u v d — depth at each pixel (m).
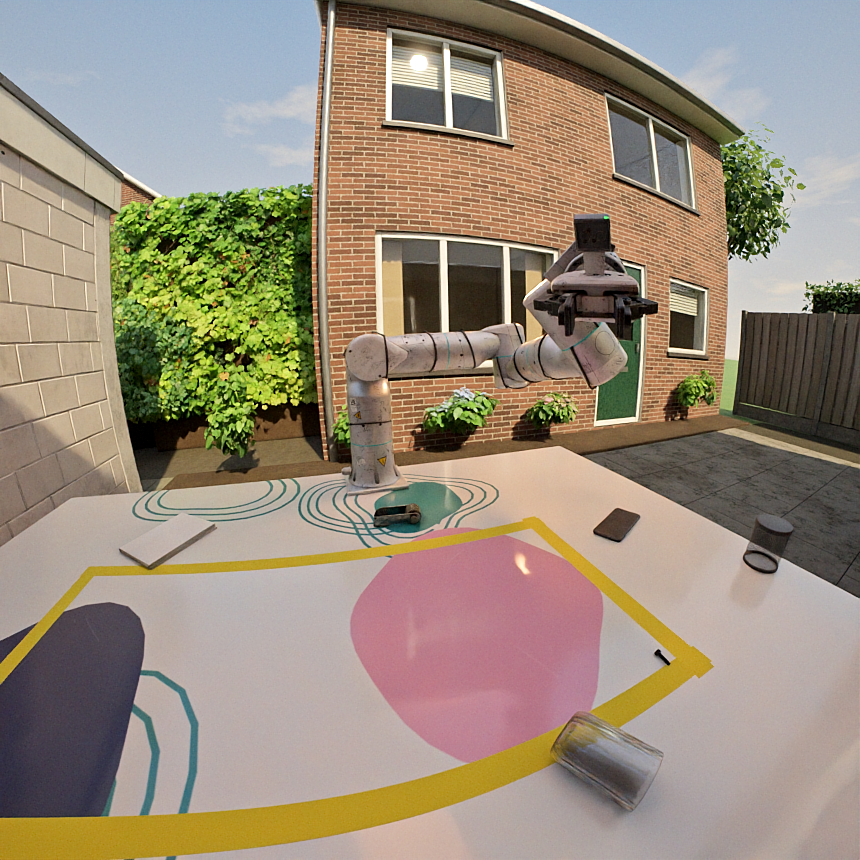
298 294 3.821
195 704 0.308
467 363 0.933
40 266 1.121
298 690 0.359
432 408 3.219
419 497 0.944
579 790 0.227
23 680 0.257
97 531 0.666
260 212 3.294
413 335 0.893
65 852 0.124
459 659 0.423
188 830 0.172
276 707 0.329
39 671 0.278
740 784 0.187
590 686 0.353
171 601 0.484
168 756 0.235
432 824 0.209
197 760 0.240
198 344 3.273
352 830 0.200
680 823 0.174
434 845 0.190
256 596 0.533
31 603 0.388
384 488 0.979
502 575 0.607
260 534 0.739
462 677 0.391
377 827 0.205
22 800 0.144
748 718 0.248
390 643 0.453
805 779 0.168
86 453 1.580
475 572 0.620
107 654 0.342
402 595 0.561
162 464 3.303
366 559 0.665
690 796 0.193
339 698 0.354
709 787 0.195
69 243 1.312
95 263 1.591
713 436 3.916
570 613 0.493
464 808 0.224
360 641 0.455
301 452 3.712
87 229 1.449
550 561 0.637
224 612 0.483
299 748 0.280
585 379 0.602
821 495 2.002
